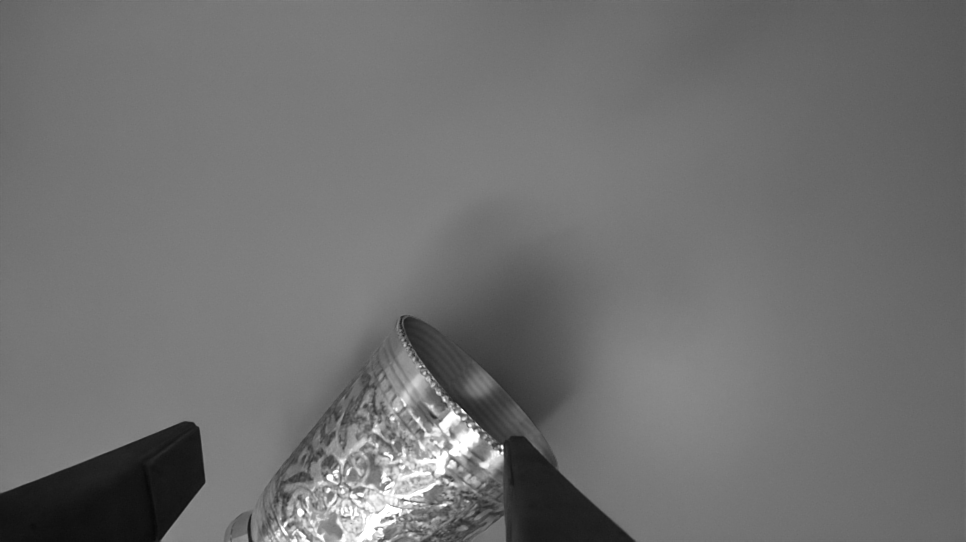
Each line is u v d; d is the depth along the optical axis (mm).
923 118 316
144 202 322
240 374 302
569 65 328
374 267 311
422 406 216
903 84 320
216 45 339
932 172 311
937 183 309
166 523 119
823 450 286
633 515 284
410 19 336
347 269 311
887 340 295
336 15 339
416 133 323
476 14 335
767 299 301
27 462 295
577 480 288
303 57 334
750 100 321
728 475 286
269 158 324
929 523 276
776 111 319
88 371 305
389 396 222
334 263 312
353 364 302
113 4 349
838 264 303
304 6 341
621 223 311
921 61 323
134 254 317
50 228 322
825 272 303
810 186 311
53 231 321
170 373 303
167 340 307
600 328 302
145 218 320
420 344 282
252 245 315
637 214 312
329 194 319
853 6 330
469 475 216
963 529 274
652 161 316
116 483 103
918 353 293
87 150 330
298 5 341
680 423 292
